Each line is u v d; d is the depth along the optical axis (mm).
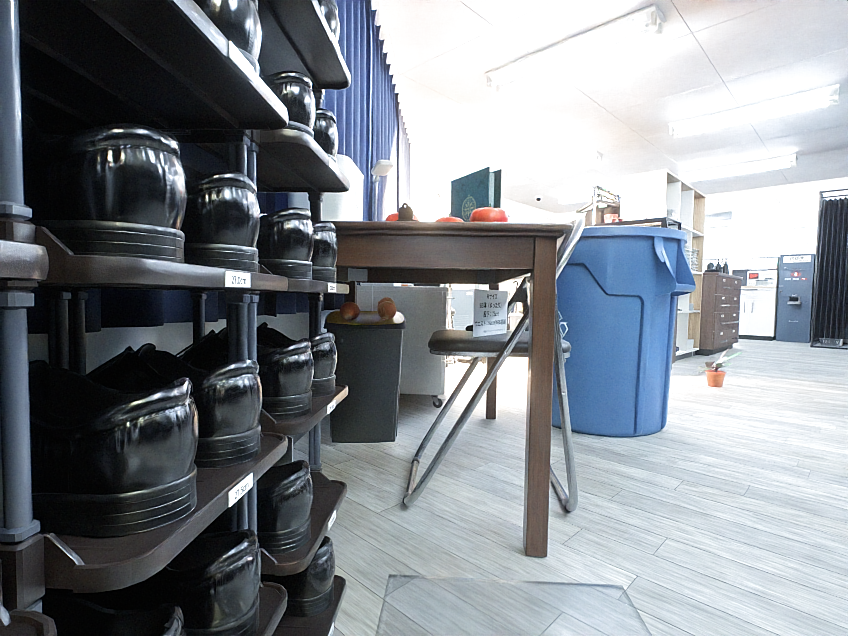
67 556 274
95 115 511
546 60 3411
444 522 1146
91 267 262
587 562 982
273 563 595
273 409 612
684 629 786
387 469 1492
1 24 247
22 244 195
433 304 2268
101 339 771
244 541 463
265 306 1330
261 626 485
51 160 294
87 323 654
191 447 346
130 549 298
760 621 809
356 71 2325
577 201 8065
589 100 4201
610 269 1817
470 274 2120
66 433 306
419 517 1170
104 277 264
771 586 909
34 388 361
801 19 2952
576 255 1871
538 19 2999
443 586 892
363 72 2492
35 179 297
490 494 1315
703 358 4585
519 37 3209
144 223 311
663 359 1921
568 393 1943
